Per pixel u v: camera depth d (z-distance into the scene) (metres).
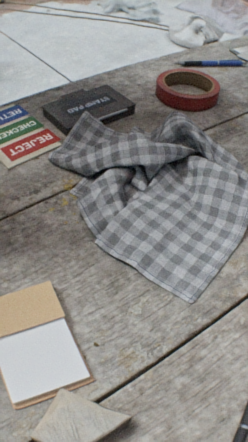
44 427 0.290
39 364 0.338
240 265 0.434
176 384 0.340
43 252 0.433
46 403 0.322
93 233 0.448
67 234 0.452
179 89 0.688
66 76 2.333
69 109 0.595
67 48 2.613
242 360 0.357
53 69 2.403
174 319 0.385
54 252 0.434
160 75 0.668
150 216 0.458
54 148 0.555
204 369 0.351
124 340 0.368
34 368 0.335
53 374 0.333
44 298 0.380
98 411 0.304
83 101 0.612
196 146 0.543
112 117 0.601
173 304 0.397
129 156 0.479
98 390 0.333
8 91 2.196
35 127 0.584
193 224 0.465
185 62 0.745
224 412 0.323
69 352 0.348
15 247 0.436
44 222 0.463
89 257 0.432
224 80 0.723
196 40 2.653
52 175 0.519
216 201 0.473
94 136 0.573
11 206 0.478
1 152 0.542
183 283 0.412
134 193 0.500
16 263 0.421
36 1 3.324
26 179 0.511
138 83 0.695
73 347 0.352
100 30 2.857
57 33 2.797
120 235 0.439
